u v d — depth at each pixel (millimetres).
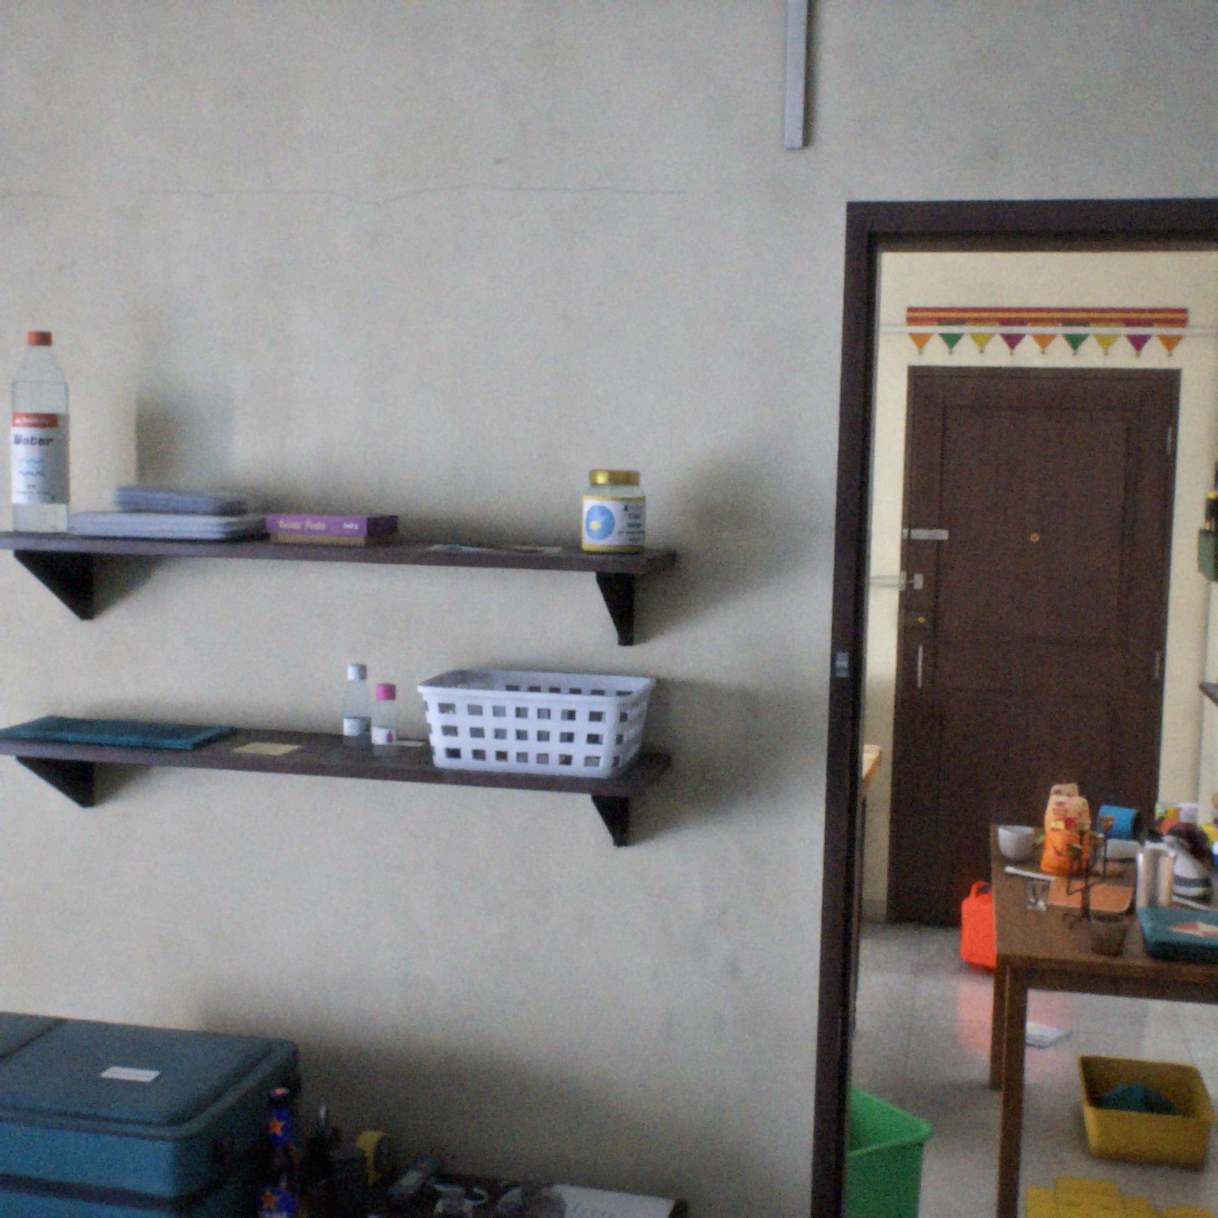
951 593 6387
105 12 2496
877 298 2363
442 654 2471
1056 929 3770
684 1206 2412
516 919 2482
